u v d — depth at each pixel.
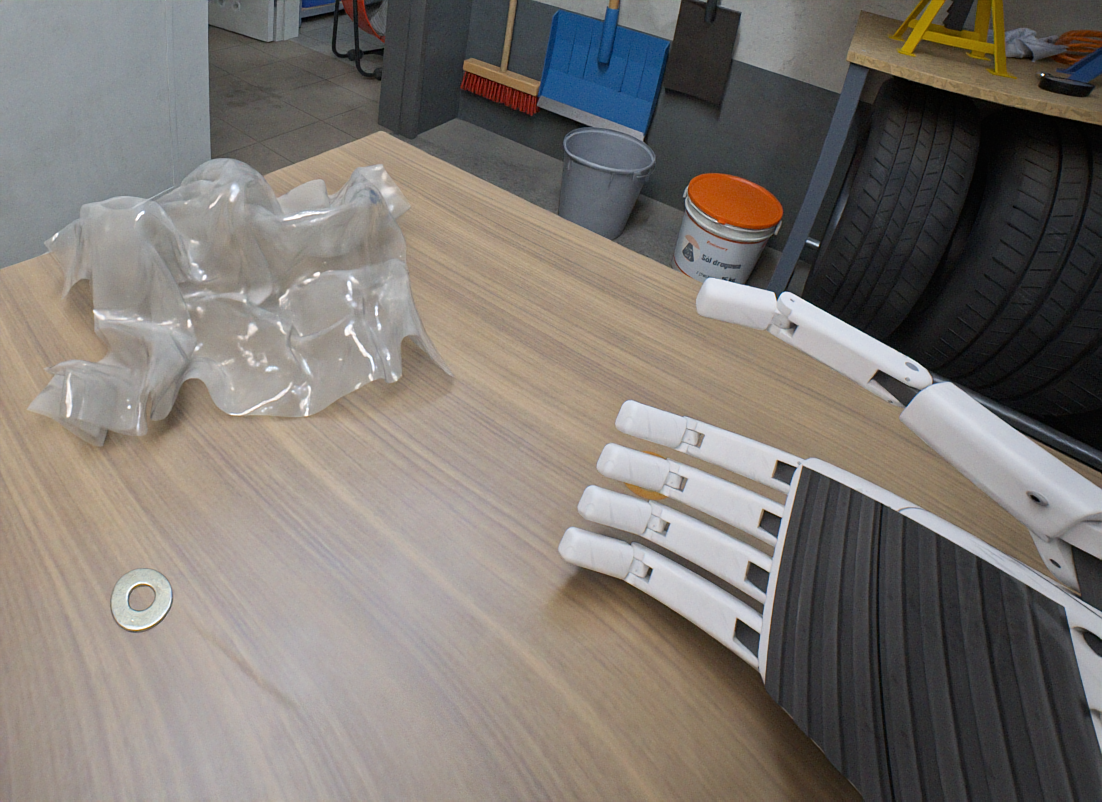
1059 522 0.139
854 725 0.152
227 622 0.204
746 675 0.196
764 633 0.176
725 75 1.744
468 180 0.566
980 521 0.253
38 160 1.210
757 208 1.527
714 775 0.175
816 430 0.294
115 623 0.199
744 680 0.194
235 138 2.312
